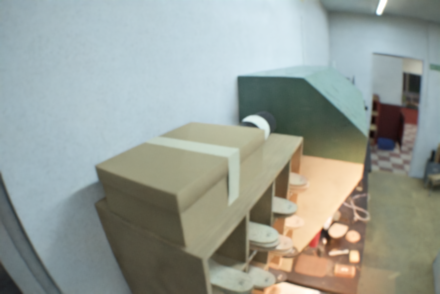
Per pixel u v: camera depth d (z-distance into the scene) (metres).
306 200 0.971
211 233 0.388
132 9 0.485
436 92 2.754
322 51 2.867
